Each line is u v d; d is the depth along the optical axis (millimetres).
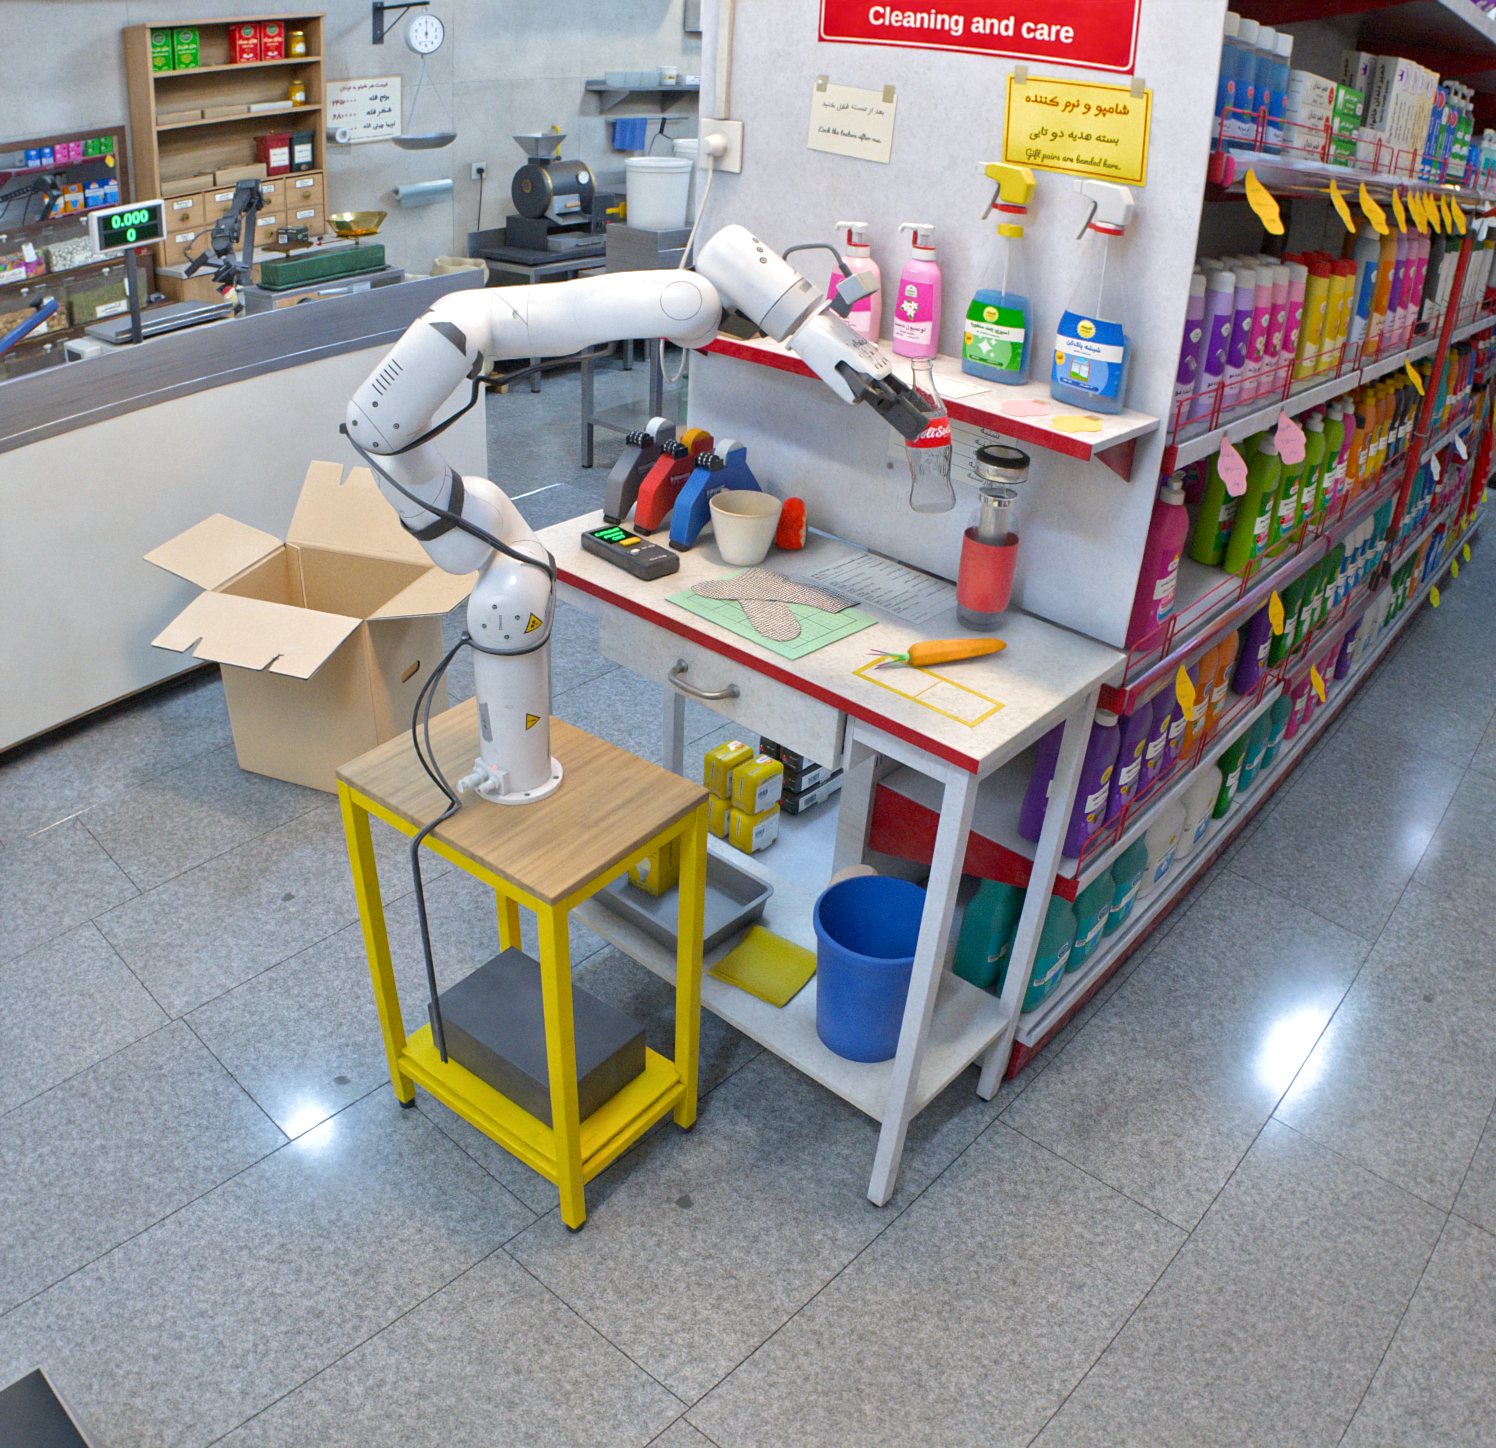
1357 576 2919
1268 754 2835
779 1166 2010
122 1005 2211
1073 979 2217
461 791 1608
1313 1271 1810
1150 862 2364
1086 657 1636
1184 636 1876
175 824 2711
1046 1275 1829
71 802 2759
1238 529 2058
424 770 1685
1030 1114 2120
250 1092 2064
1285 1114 2114
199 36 4082
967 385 1514
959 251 1562
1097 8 1262
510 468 4741
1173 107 1264
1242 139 1328
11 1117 1940
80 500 2678
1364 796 3044
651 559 1763
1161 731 2038
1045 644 1661
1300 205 2644
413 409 1274
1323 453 2191
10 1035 2107
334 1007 2261
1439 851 2844
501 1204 1912
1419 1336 1679
